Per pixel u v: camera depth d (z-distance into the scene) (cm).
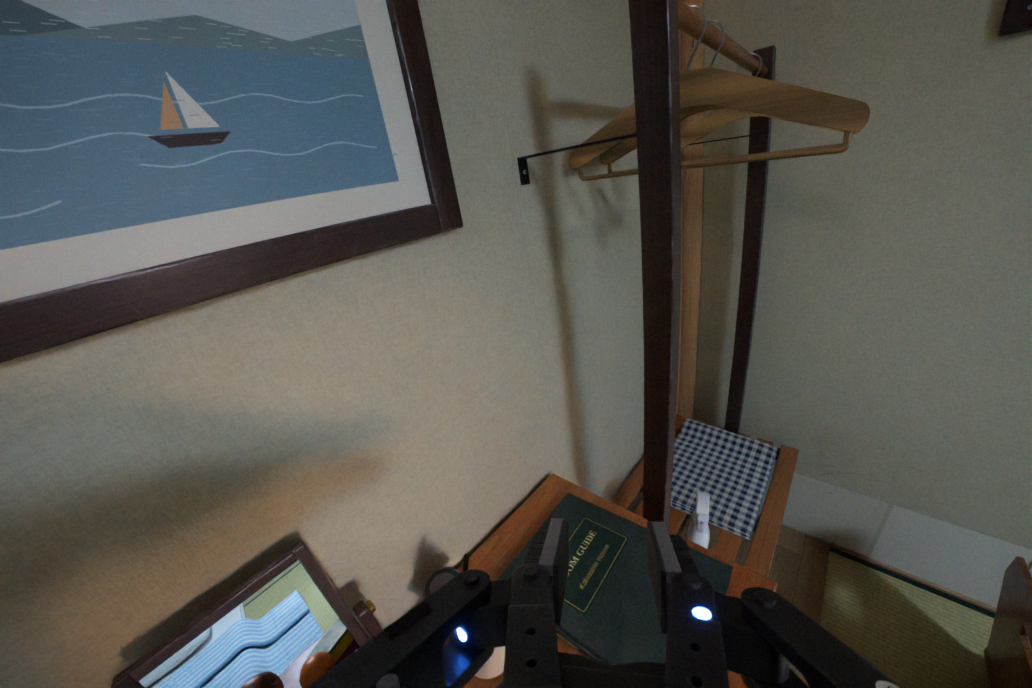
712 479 105.0
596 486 98.8
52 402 24.5
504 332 60.7
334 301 39.4
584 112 66.6
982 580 91.4
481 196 52.1
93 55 22.3
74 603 26.8
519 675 6.9
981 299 72.8
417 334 48.3
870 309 87.8
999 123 61.7
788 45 78.1
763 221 91.5
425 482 53.5
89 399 26.0
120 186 24.6
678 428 129.0
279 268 32.9
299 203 34.0
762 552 82.8
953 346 79.0
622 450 107.9
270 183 31.9
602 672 7.5
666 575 10.9
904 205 75.9
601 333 85.3
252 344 34.1
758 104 42.1
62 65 21.4
